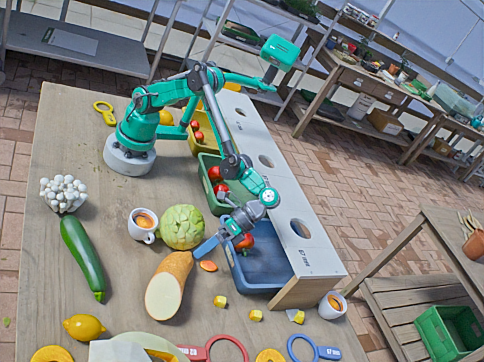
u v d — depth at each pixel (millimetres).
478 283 1521
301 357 826
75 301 690
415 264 2975
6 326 1311
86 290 717
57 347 605
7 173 1835
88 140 1041
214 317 807
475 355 1498
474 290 1570
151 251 863
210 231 998
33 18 2659
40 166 891
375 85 3432
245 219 761
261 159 1387
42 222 781
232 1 2735
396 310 2023
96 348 489
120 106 1235
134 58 2867
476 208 4793
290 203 982
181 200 1035
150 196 992
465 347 2033
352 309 2253
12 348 1266
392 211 3481
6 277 1452
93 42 2757
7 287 1424
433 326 1884
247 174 788
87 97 1190
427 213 1797
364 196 3434
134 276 793
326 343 887
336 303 942
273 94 3698
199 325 776
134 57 2880
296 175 3142
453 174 5397
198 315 793
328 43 3346
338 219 2934
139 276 799
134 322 715
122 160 974
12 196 1754
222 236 750
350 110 4069
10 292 1419
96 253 791
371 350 2068
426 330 1917
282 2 3072
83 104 1153
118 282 764
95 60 2583
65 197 795
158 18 3126
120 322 702
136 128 941
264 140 1172
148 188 1011
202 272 885
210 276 887
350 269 2538
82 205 867
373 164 4118
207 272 892
